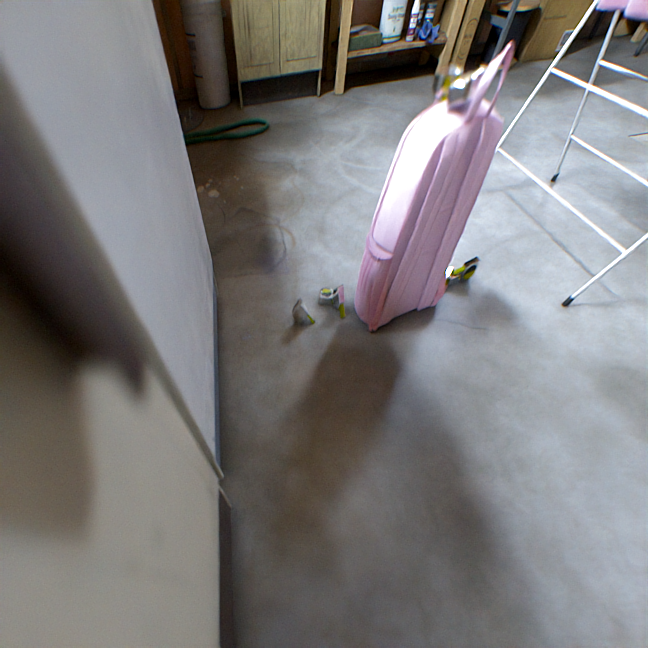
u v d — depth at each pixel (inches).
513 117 54.38
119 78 10.66
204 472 14.17
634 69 61.62
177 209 17.49
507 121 53.73
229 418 27.01
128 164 10.53
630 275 32.23
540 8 63.41
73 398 3.78
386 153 50.97
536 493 21.87
